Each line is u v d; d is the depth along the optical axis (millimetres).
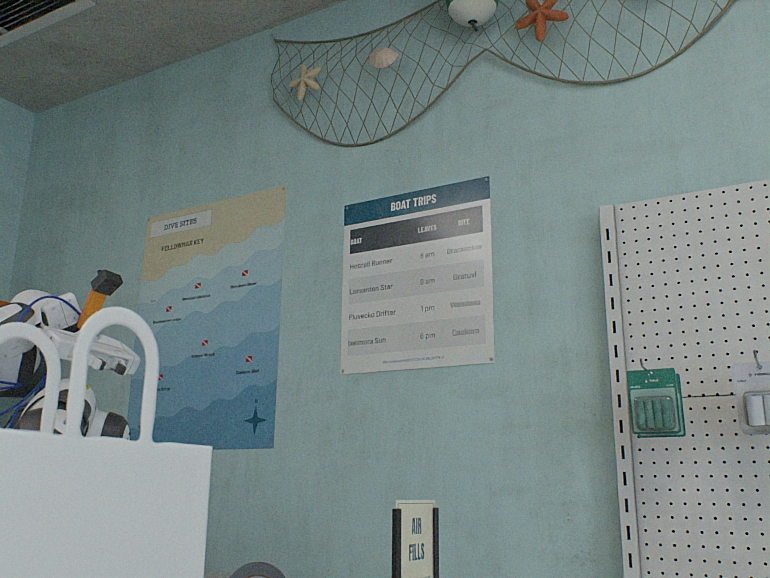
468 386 1731
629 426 1476
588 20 1796
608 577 1485
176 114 2477
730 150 1560
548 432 1613
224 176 2295
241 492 1983
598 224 1665
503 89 1870
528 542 1579
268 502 1933
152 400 700
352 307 1941
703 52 1637
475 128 1884
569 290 1663
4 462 566
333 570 1794
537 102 1814
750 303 1424
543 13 1778
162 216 2390
